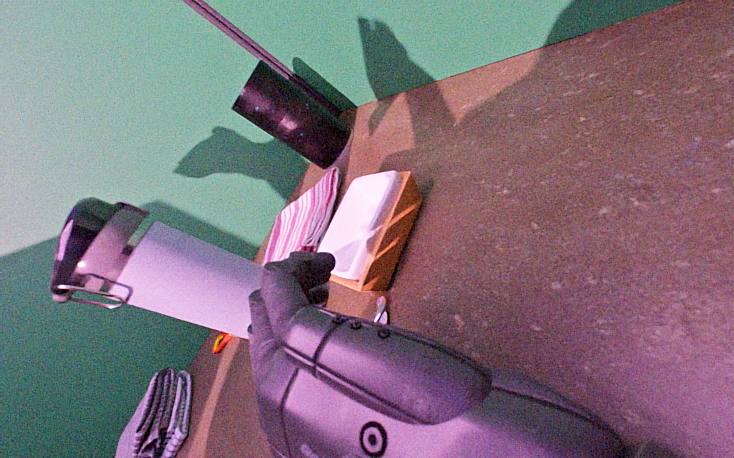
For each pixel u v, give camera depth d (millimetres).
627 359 145
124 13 561
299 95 544
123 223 276
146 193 629
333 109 742
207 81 636
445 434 74
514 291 202
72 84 551
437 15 325
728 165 149
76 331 625
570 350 164
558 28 268
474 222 257
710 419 118
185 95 625
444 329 231
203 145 655
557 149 228
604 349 153
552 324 176
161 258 282
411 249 304
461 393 77
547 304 183
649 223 163
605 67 229
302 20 471
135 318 665
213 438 450
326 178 529
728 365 121
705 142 161
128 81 582
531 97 274
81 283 264
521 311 193
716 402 119
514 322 193
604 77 226
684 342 133
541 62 285
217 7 586
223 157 676
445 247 269
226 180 688
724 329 126
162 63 599
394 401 80
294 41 548
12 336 584
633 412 135
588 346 158
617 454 65
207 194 677
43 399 624
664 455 65
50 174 562
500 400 75
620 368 145
